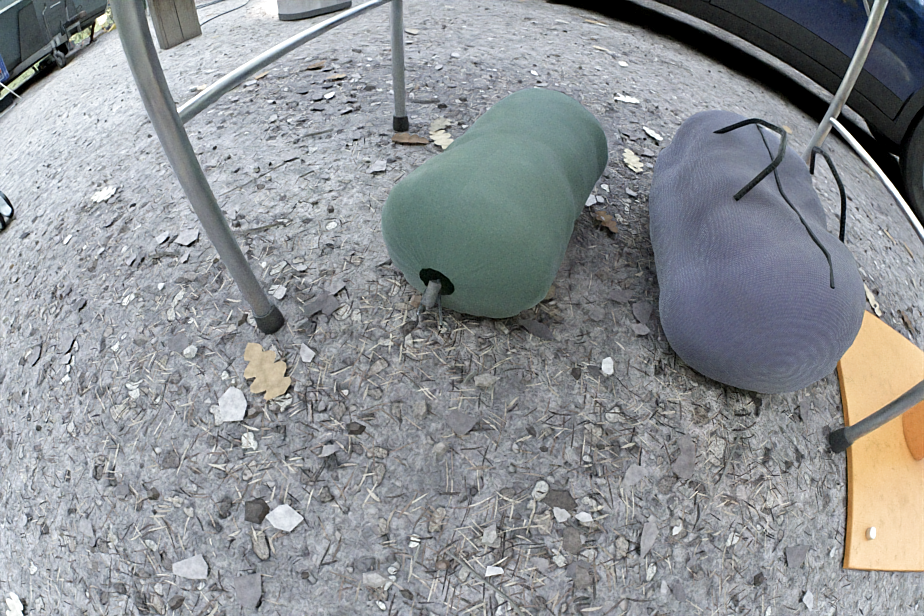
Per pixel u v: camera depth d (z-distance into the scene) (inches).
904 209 9.98
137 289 17.23
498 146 14.15
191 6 48.68
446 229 12.90
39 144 31.79
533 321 17.23
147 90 6.74
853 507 11.10
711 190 13.73
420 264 14.23
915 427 12.05
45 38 65.44
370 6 16.02
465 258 13.16
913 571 7.73
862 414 14.08
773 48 42.87
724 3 43.15
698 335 12.86
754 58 76.01
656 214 17.81
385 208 14.74
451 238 12.95
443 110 29.02
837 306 9.07
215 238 11.39
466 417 14.45
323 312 16.90
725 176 13.28
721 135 15.08
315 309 17.01
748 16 41.63
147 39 5.84
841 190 10.40
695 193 14.67
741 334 11.40
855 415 14.08
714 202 13.55
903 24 17.70
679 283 13.99
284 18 52.70
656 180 19.35
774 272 10.22
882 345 17.09
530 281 13.60
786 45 40.10
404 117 25.93
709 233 13.26
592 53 44.27
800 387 12.02
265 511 11.86
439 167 13.25
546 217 13.52
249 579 10.29
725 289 11.69
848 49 30.37
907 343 17.38
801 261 9.77
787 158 14.14
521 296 14.11
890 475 11.64
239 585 10.09
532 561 11.47
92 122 32.63
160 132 7.82
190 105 8.43
